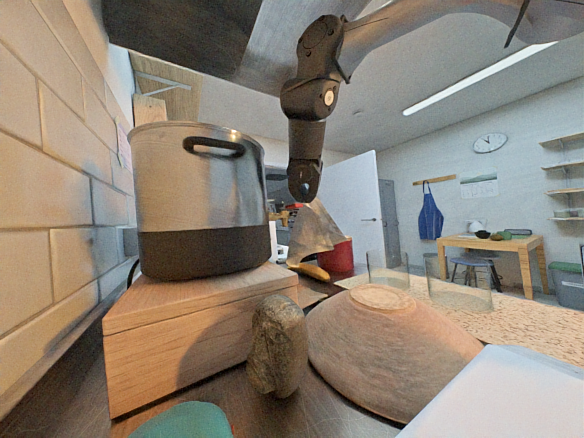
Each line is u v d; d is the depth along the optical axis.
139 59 0.615
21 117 0.158
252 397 0.158
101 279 0.277
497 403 0.092
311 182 0.365
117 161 0.395
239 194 0.245
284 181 4.612
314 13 0.431
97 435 0.135
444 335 0.174
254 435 0.130
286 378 0.142
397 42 1.114
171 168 0.215
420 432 0.082
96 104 0.313
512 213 1.857
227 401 0.156
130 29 0.429
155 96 0.795
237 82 0.552
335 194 2.395
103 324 0.144
